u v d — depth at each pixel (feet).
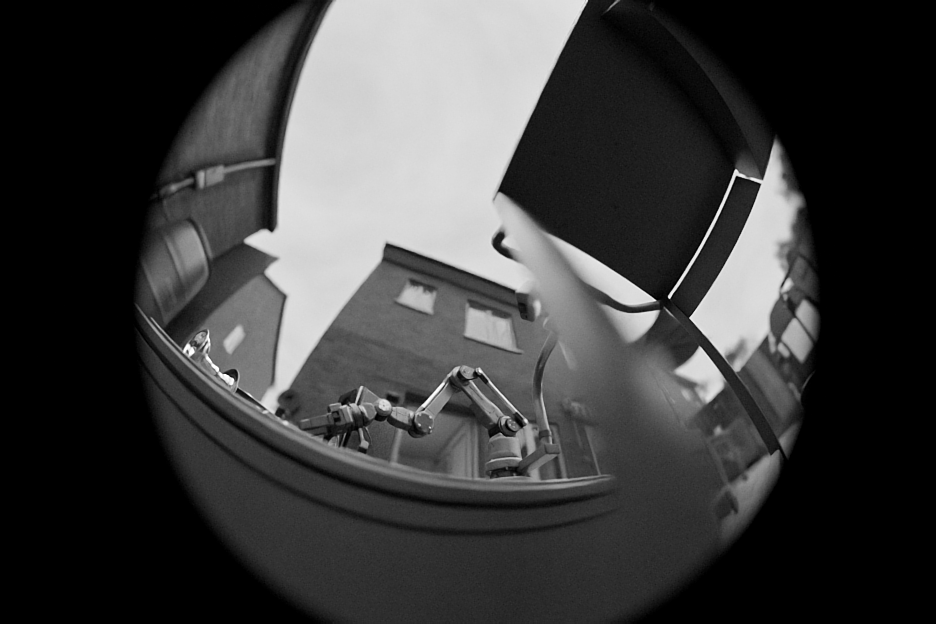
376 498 0.538
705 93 0.479
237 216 3.992
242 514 0.245
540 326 17.198
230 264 3.930
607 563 0.488
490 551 0.512
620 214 1.168
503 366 12.038
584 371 0.201
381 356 9.328
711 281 1.090
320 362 7.621
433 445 13.687
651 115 0.786
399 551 0.428
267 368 23.644
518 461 1.565
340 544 0.366
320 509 0.425
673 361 8.908
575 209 1.174
